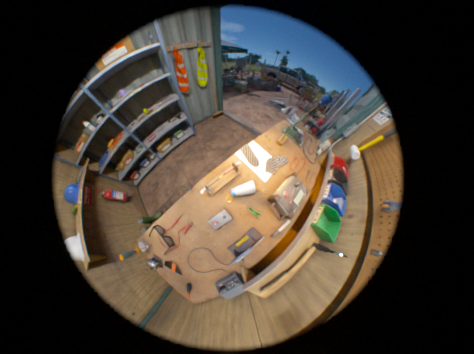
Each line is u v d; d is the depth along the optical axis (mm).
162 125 1092
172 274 254
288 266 171
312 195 414
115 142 510
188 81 734
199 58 482
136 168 1309
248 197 415
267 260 307
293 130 487
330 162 301
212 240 349
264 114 1974
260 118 1891
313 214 227
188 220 375
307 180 446
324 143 450
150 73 340
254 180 442
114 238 312
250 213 392
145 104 662
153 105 758
